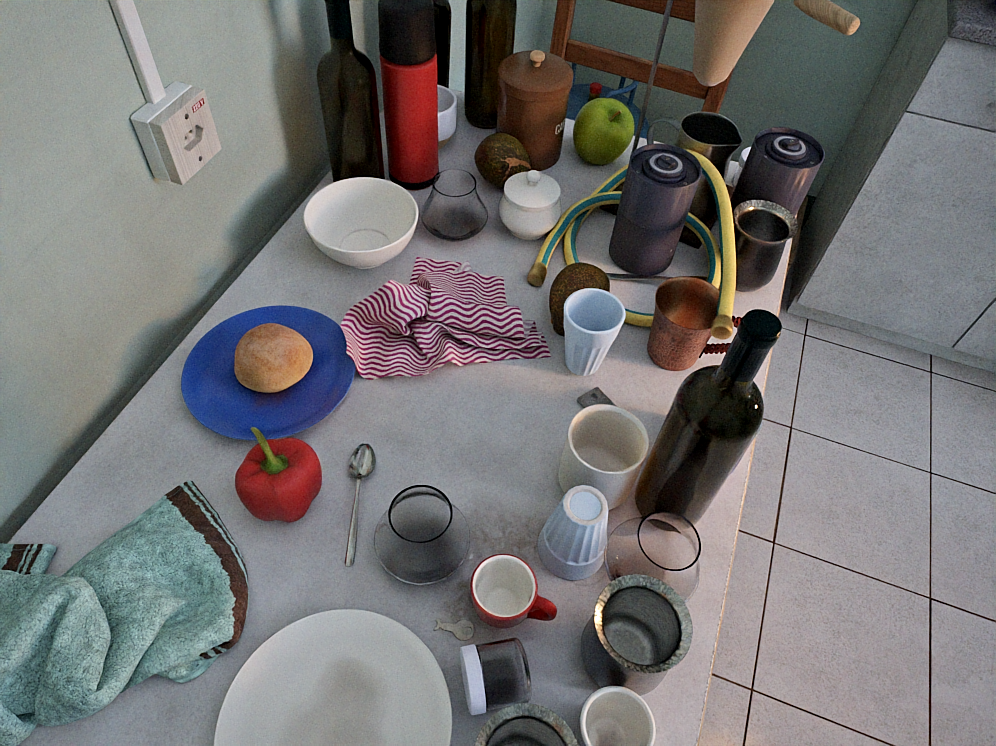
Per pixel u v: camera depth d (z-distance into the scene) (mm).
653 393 855
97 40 655
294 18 928
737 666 1405
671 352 846
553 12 1988
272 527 731
